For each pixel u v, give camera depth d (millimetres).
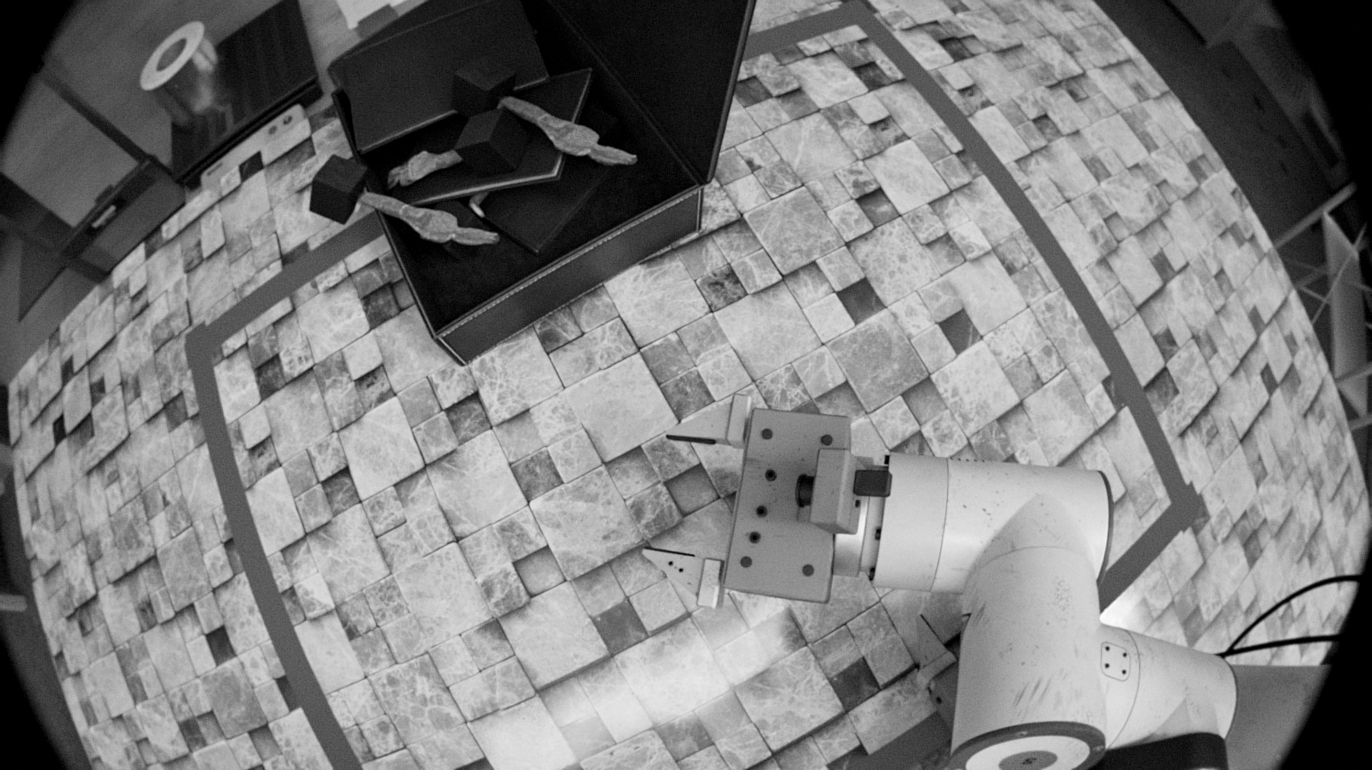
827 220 594
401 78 535
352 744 473
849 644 499
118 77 819
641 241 544
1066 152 623
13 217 1660
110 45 739
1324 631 462
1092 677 223
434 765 471
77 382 560
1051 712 211
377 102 529
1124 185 615
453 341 507
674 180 559
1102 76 662
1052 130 631
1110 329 568
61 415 549
